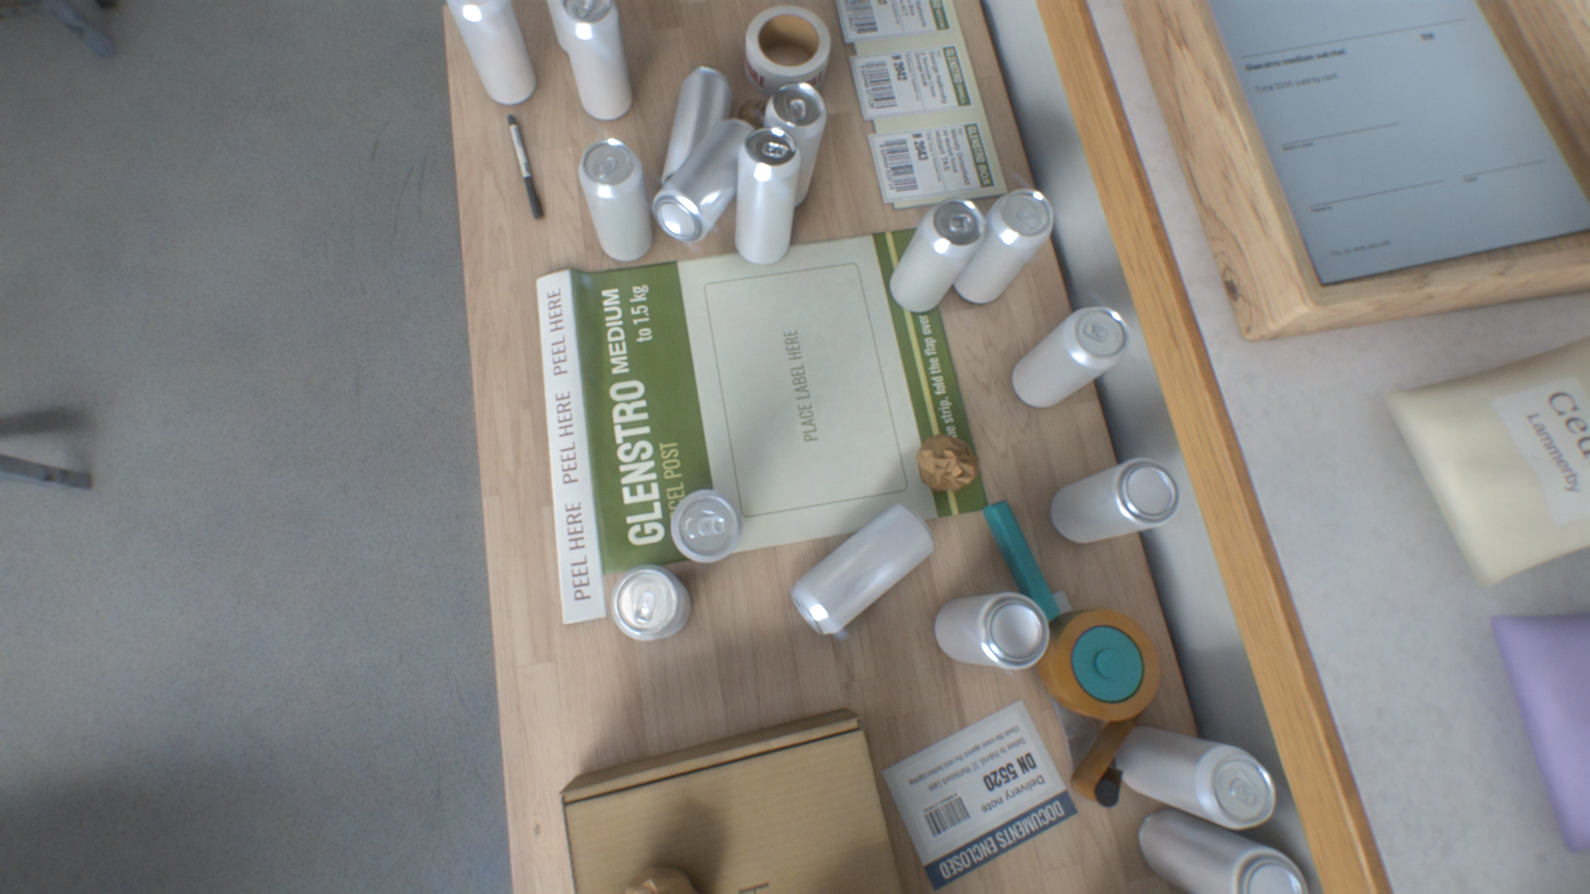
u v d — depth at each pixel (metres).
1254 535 0.310
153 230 1.850
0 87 1.935
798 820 0.670
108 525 1.663
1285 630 0.301
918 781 0.761
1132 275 0.364
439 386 1.778
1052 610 0.767
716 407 0.856
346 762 1.559
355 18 2.036
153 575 1.639
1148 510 0.691
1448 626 0.304
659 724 0.766
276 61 1.991
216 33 2.005
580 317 0.864
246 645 1.610
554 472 0.827
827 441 0.851
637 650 0.784
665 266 0.899
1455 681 0.298
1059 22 0.392
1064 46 0.391
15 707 1.559
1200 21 0.329
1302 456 0.320
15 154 1.887
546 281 0.880
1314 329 0.328
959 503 0.839
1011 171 0.954
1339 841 0.289
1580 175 0.356
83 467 1.693
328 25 2.027
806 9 0.947
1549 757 0.280
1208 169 0.337
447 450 1.739
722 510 0.669
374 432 1.743
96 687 1.576
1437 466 0.307
